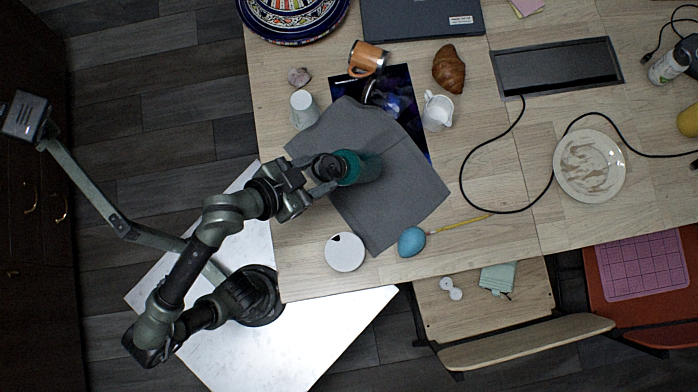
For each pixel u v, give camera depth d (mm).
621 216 1191
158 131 2014
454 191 1204
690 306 1427
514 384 1813
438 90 1257
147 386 1811
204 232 716
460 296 1424
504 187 1206
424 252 1175
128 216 1943
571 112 1245
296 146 1225
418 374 1822
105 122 2024
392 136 1225
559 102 1250
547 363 1827
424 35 1263
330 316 1338
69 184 1970
